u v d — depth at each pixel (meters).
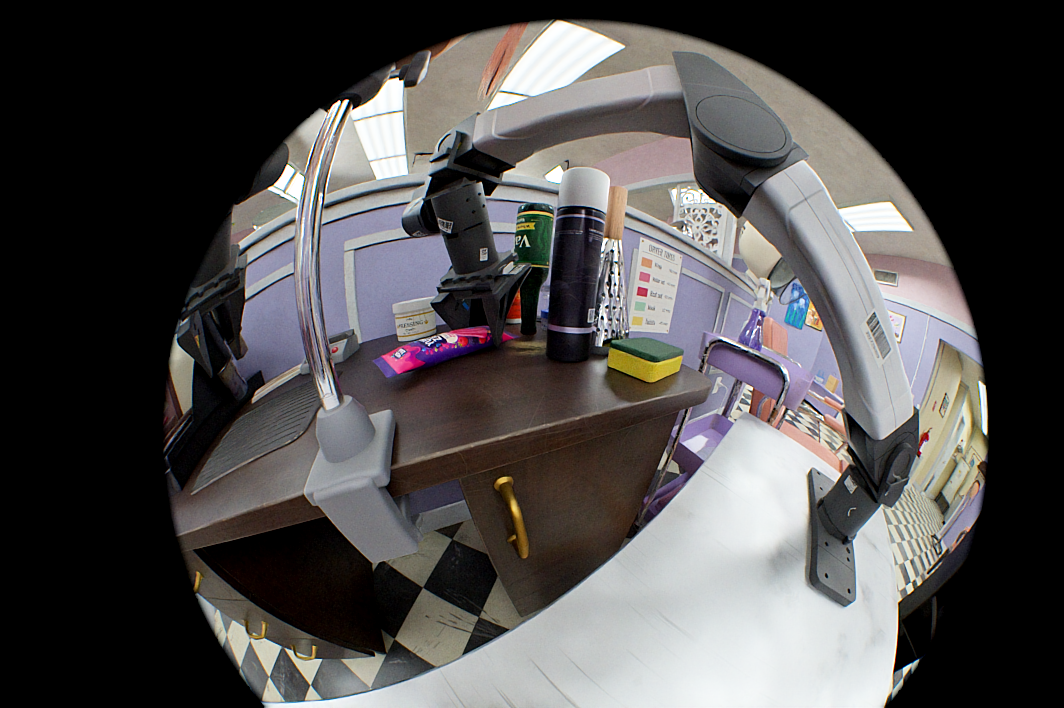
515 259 0.246
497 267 0.218
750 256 0.687
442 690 0.055
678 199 1.640
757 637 0.080
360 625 0.329
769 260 0.601
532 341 0.350
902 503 0.827
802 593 0.096
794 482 0.204
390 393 0.183
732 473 0.213
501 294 0.222
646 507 0.817
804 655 0.055
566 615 0.104
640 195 3.215
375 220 0.239
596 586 0.120
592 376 0.245
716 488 0.194
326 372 0.074
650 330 0.872
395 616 0.477
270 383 0.187
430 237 0.345
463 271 0.209
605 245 0.258
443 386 0.200
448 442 0.136
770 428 0.312
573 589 0.118
